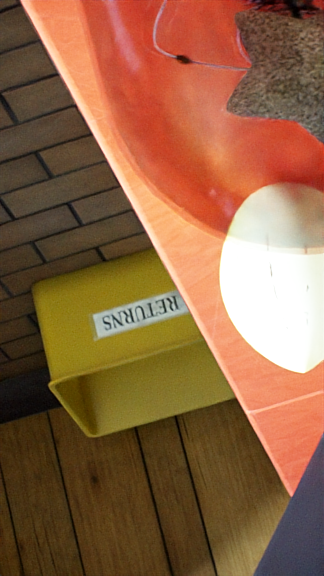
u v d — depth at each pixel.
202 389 3.108
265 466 3.100
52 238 2.730
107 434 3.201
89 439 3.205
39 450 3.219
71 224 2.698
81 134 2.419
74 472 3.183
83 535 3.125
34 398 3.264
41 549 3.132
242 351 0.979
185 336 2.774
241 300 0.733
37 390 3.270
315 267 0.723
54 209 2.630
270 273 0.723
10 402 3.272
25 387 3.279
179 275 0.848
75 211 2.656
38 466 3.206
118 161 0.712
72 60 0.624
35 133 2.382
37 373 3.285
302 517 0.077
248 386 1.044
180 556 3.064
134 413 3.113
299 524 0.076
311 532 0.075
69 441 3.213
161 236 0.797
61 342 2.814
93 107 0.663
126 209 2.695
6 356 3.176
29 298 2.940
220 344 0.959
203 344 3.146
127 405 3.123
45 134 2.392
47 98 2.296
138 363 3.156
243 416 3.152
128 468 3.161
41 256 2.786
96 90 0.650
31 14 0.590
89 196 2.618
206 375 3.118
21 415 3.255
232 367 1.002
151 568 3.067
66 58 0.622
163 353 3.154
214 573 3.035
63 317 2.833
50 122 2.362
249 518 3.064
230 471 3.111
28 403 3.263
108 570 3.084
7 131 2.356
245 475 3.101
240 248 0.737
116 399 3.133
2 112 2.301
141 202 0.756
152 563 3.070
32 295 2.931
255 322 0.730
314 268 0.723
